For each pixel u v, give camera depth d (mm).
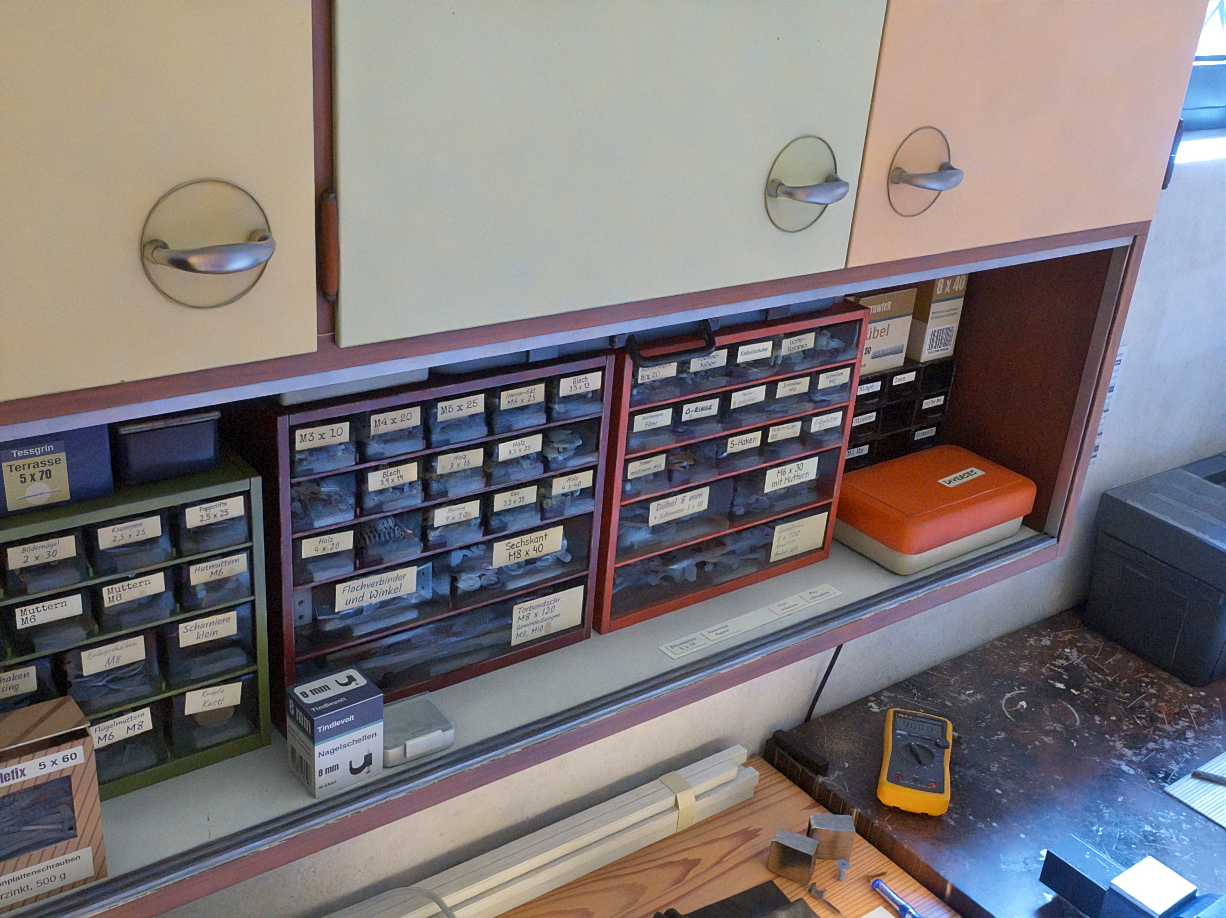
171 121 600
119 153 592
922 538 1174
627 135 763
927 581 1187
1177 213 1823
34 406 620
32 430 627
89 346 617
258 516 829
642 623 1089
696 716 1591
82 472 761
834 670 1739
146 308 627
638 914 1420
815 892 1461
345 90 646
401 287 709
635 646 1056
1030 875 1490
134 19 574
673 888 1460
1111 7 996
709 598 1134
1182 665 1881
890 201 925
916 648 1846
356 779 875
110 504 769
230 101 613
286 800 855
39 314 598
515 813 1455
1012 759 1687
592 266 784
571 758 1478
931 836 1537
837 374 1123
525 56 701
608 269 793
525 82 707
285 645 878
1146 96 1070
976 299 1311
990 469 1290
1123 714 1801
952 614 1870
